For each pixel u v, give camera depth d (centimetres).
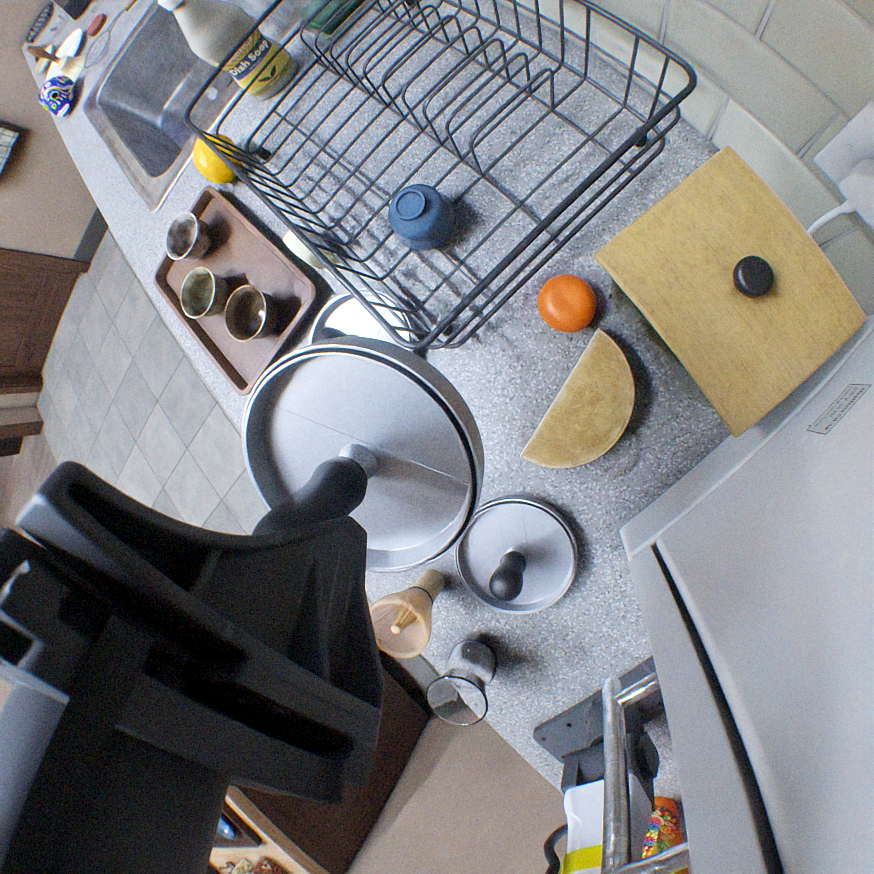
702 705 13.4
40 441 237.3
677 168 32.9
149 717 5.6
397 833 84.2
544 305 36.0
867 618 9.4
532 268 39.2
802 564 14.5
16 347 197.1
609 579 40.1
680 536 26.8
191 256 49.0
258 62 39.8
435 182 41.1
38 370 222.9
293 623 11.3
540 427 38.1
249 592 10.4
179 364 175.0
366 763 8.6
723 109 25.8
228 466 170.9
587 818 24.2
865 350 21.2
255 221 49.2
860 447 16.0
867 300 26.3
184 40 63.9
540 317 39.6
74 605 6.6
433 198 35.6
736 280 21.0
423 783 101.2
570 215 37.2
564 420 37.2
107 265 189.7
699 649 17.3
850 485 15.0
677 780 39.1
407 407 19.3
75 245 179.0
